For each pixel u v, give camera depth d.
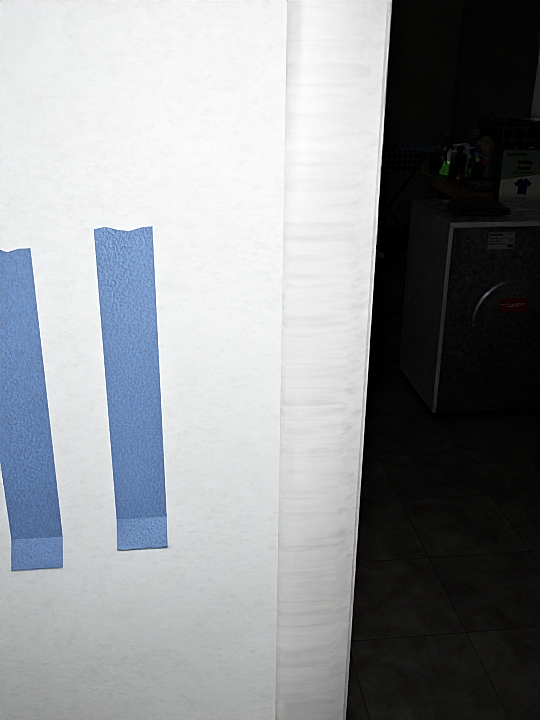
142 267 0.476
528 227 2.983
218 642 0.598
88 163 0.450
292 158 0.459
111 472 0.530
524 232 2.989
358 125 0.456
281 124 0.454
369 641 2.010
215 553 0.565
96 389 0.505
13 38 0.420
